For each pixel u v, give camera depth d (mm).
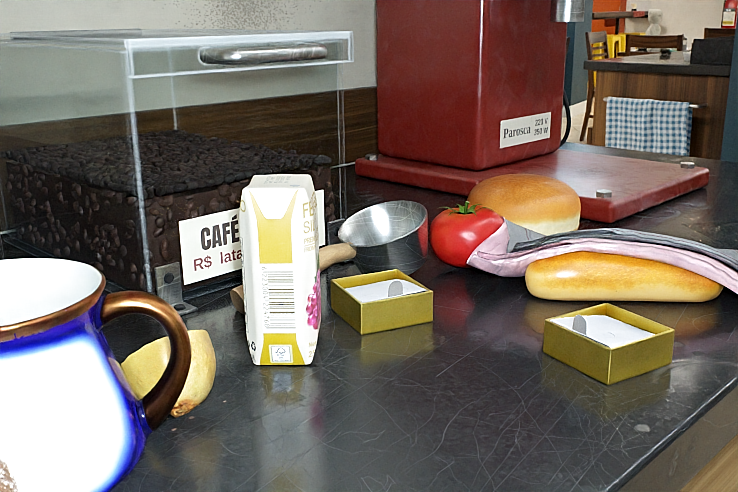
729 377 420
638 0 10715
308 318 432
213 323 502
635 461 344
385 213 603
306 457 350
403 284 513
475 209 599
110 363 332
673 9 10449
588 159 911
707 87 2385
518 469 339
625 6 10806
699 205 784
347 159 1016
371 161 919
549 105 911
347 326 494
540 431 369
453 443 360
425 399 400
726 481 506
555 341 442
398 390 410
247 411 391
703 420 389
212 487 328
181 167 587
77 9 742
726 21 9842
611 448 354
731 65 2218
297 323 428
